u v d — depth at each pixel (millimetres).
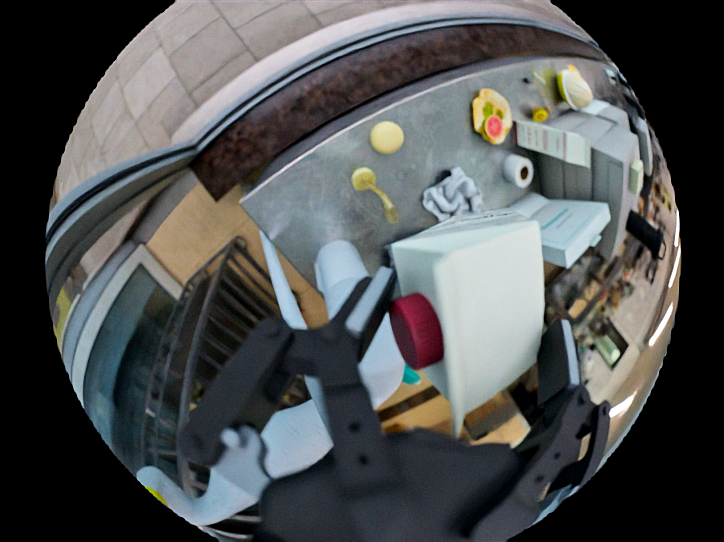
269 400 68
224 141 763
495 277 74
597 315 1925
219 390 51
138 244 1110
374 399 298
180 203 1119
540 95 437
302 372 76
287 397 937
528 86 419
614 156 250
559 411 50
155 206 1052
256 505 582
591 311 1762
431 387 3078
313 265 553
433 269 80
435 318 84
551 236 394
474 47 734
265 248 479
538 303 84
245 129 766
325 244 533
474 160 512
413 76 799
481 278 72
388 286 93
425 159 486
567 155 347
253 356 63
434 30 672
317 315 1803
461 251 69
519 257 77
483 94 418
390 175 488
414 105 417
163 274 1226
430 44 716
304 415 248
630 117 270
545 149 408
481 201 537
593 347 3222
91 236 241
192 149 676
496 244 73
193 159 753
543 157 514
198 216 1198
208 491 123
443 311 59
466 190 516
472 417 4403
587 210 364
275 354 64
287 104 762
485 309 74
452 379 61
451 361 60
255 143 808
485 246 72
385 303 98
